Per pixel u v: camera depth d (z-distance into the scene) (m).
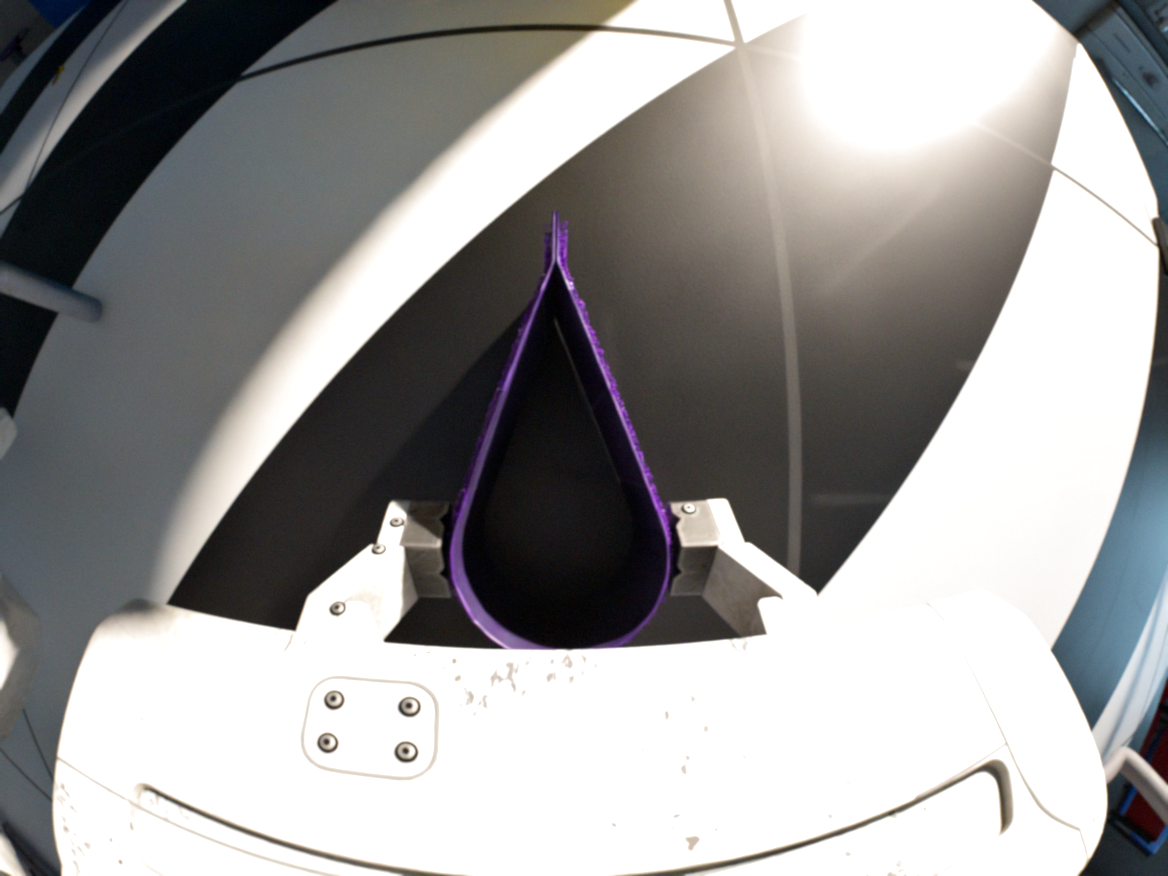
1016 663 0.064
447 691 0.067
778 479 0.161
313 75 0.159
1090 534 0.172
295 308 0.154
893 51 0.180
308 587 0.149
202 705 0.055
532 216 0.161
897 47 0.180
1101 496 0.174
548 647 0.112
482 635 0.152
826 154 0.170
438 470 0.154
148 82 0.153
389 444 0.154
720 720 0.065
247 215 0.154
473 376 0.157
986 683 0.063
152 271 0.150
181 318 0.150
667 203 0.164
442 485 0.154
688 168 0.165
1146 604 0.177
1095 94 0.211
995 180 0.179
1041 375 0.173
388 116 0.160
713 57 0.170
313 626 0.081
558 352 0.159
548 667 0.073
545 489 0.156
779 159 0.168
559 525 0.156
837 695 0.067
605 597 0.143
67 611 0.136
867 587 0.161
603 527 0.156
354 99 0.159
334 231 0.156
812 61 0.174
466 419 0.156
